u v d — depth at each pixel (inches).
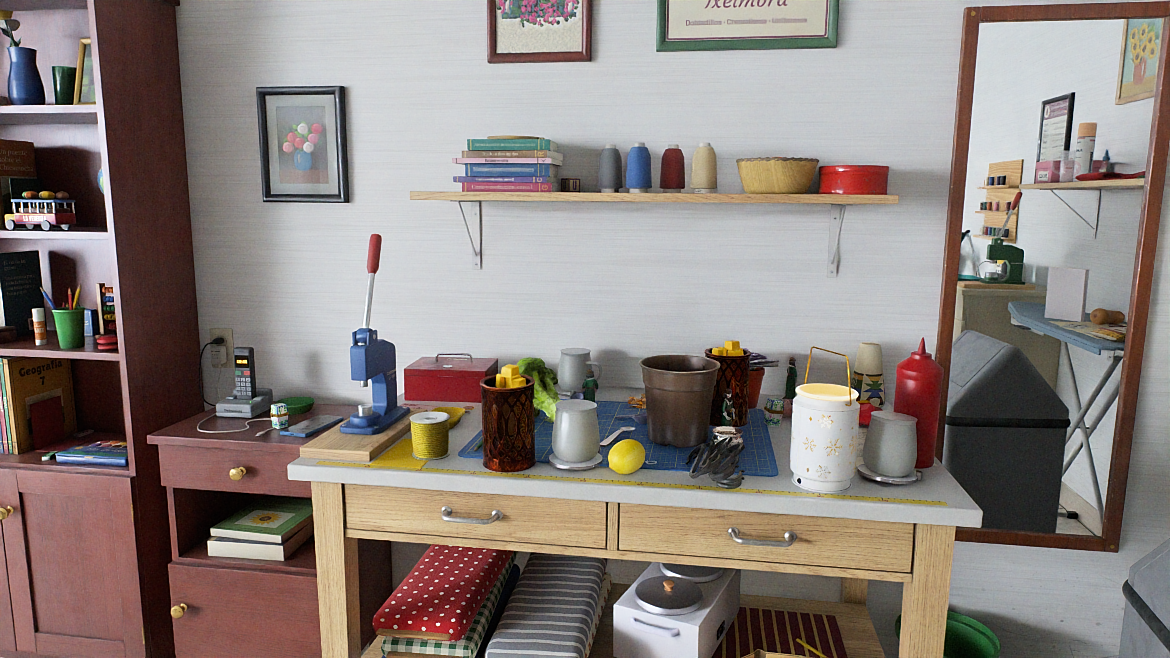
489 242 79.10
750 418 67.90
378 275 81.56
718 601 66.04
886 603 78.44
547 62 75.29
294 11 78.55
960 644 75.02
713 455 54.69
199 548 77.35
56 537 78.72
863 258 73.57
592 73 74.85
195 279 85.00
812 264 74.39
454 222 79.35
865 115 71.56
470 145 70.56
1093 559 74.55
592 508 53.91
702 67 73.17
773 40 71.17
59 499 77.93
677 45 72.42
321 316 83.32
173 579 75.02
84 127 83.43
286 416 75.00
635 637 64.14
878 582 78.24
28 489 77.97
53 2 78.71
